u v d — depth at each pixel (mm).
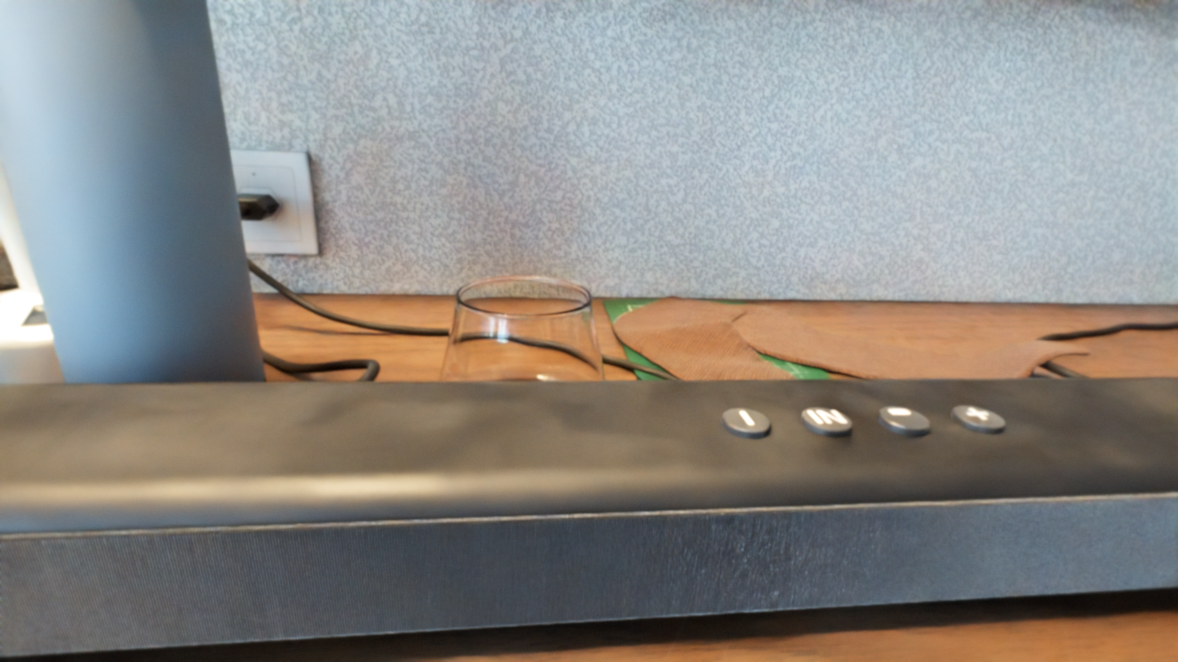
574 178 513
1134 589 229
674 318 483
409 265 523
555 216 523
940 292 598
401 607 175
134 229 238
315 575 167
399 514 167
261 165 472
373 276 523
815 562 188
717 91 502
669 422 210
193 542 158
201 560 161
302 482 168
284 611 170
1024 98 536
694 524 177
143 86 227
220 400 208
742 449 195
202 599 165
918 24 502
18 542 152
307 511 164
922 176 551
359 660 183
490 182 506
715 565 184
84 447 177
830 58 503
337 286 522
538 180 510
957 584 200
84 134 222
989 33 512
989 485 192
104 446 178
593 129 501
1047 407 237
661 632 198
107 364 252
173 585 163
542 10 464
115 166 229
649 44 482
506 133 494
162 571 160
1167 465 203
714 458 189
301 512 164
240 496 163
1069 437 215
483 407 213
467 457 182
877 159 540
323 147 481
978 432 214
